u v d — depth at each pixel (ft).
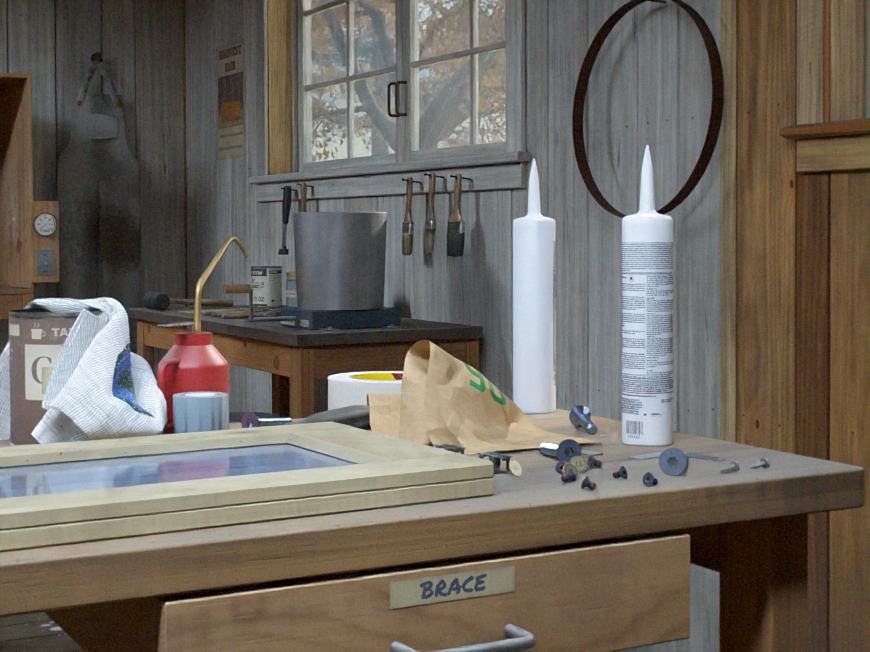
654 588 3.789
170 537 3.236
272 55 16.681
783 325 9.163
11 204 16.620
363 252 11.900
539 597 3.621
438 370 4.603
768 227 9.271
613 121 10.735
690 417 9.995
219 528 3.332
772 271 9.245
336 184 14.921
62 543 3.156
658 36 10.244
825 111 8.751
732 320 9.571
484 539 3.542
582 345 11.136
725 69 9.594
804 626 4.164
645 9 10.372
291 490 3.428
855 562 8.647
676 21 10.065
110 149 18.599
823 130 8.651
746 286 9.466
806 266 8.973
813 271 8.920
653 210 4.589
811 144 8.843
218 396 4.564
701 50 9.831
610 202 10.784
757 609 4.157
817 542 8.926
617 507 3.727
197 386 4.751
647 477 3.848
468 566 3.523
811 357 8.947
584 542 3.692
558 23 11.359
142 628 3.307
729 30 9.553
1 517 3.087
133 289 18.758
